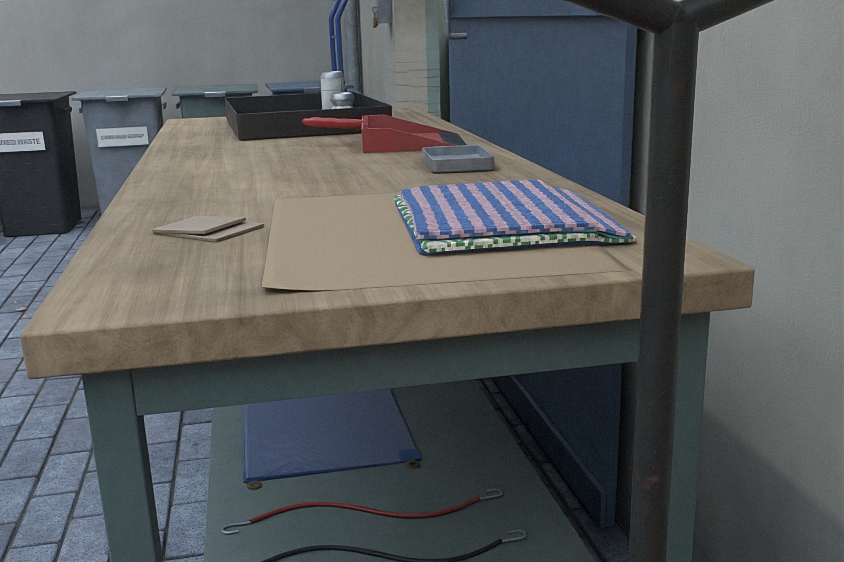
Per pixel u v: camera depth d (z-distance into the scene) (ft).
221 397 2.794
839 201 3.392
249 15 15.951
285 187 4.587
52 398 8.071
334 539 4.615
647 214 2.184
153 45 15.763
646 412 2.315
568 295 2.834
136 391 2.730
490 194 3.773
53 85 15.613
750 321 4.083
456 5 8.207
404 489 5.083
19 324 10.093
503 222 3.270
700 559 4.774
